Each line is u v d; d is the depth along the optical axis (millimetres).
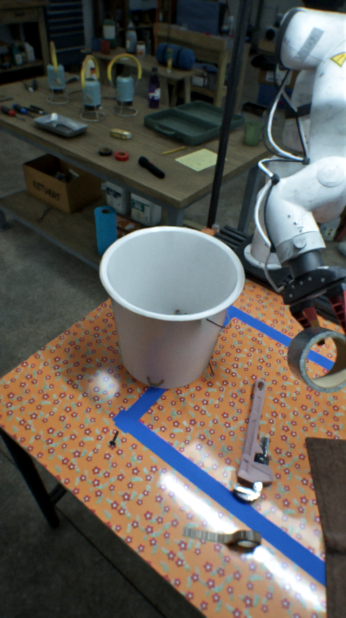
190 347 754
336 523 684
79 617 1231
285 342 989
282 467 755
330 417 843
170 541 648
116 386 858
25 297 2241
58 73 2051
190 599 593
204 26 4619
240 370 916
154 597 1285
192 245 864
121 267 834
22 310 2166
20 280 2340
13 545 1358
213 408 838
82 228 2383
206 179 1618
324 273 578
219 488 717
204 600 593
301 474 748
